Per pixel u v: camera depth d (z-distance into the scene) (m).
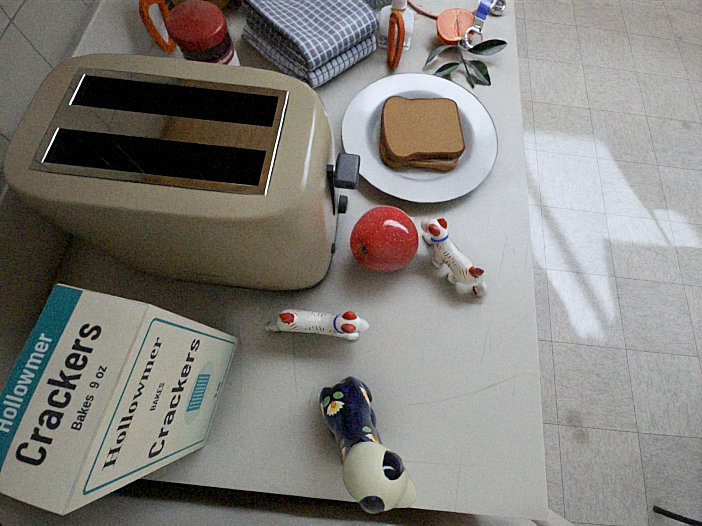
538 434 0.387
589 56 1.863
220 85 0.288
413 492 0.256
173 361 0.262
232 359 0.398
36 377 0.199
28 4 0.351
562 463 1.199
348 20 0.493
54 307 0.213
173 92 0.294
